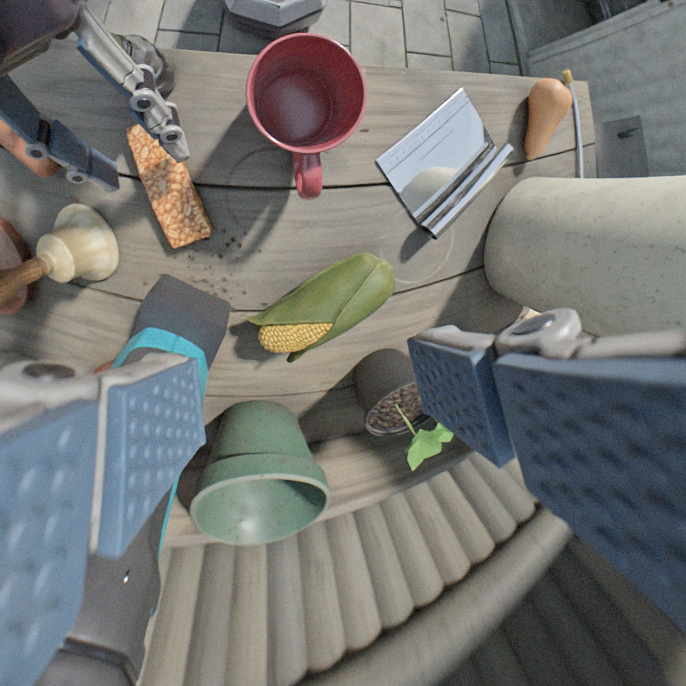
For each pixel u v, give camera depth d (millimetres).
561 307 147
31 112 89
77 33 85
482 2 1616
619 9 1857
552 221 207
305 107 256
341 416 155
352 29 1269
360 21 1295
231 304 183
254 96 202
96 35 91
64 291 122
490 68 1477
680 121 613
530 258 202
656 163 691
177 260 182
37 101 171
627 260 111
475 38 1502
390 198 260
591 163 381
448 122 302
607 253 132
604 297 111
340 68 208
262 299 194
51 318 102
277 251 214
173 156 166
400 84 300
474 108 319
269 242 214
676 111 637
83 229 143
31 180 146
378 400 125
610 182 193
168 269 176
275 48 178
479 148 306
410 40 1349
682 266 67
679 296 58
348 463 100
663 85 716
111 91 206
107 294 144
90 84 199
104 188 139
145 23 983
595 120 1068
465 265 259
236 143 233
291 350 146
